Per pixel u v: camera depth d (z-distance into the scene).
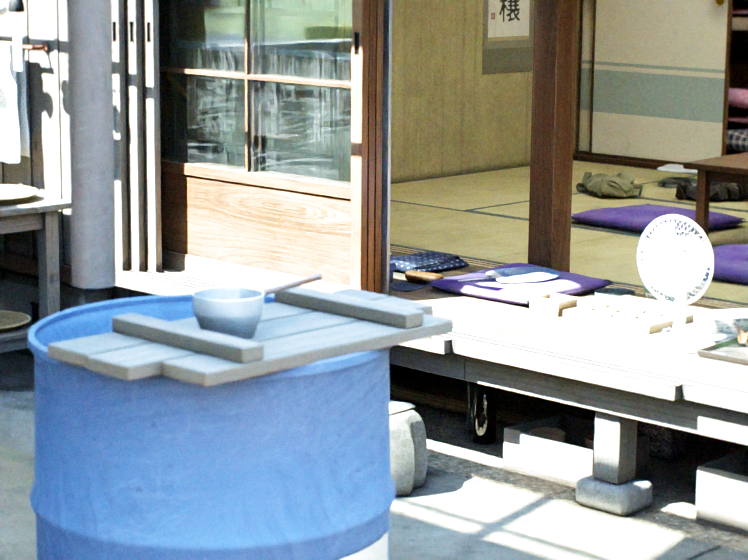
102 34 2.345
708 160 7.340
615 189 8.567
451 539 5.136
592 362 5.315
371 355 2.326
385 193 6.101
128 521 2.260
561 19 6.431
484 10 9.395
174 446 2.229
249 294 2.339
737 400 4.952
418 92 9.126
